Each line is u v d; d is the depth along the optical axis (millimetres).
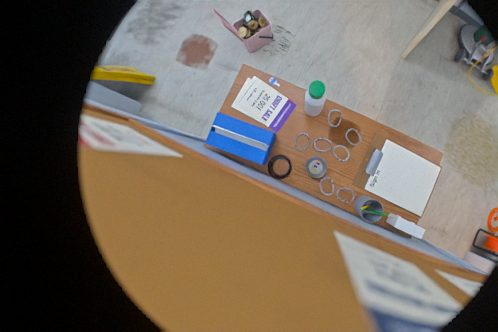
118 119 365
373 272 190
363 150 768
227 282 93
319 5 1627
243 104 779
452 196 1502
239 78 790
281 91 786
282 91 786
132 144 245
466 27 1529
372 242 337
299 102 782
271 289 103
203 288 81
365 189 753
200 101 1561
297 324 84
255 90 783
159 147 310
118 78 1251
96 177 118
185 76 1578
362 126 775
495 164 1522
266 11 1623
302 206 388
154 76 1567
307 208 387
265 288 102
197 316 65
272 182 646
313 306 103
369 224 680
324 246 213
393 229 744
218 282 90
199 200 182
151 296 62
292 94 785
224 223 159
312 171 757
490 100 1566
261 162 689
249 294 91
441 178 1514
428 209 1495
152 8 1638
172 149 352
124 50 1604
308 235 227
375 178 754
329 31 1607
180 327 56
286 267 134
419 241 808
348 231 345
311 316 93
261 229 183
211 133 697
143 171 179
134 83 1576
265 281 108
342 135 772
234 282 95
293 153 767
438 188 1508
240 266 112
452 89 1571
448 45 1604
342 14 1621
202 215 154
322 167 759
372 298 135
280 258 144
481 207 1494
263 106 778
